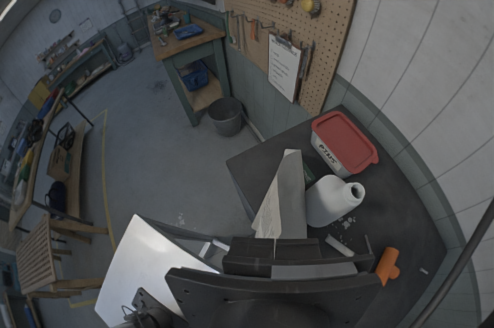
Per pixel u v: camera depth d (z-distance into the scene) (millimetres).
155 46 1025
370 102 435
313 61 534
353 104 504
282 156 453
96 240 1176
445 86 193
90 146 1738
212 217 1317
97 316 774
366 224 359
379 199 385
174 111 1880
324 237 354
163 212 1336
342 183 267
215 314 58
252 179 427
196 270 73
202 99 1657
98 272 1022
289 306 53
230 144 1625
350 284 53
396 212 363
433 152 293
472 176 184
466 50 98
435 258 277
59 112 2412
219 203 1369
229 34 889
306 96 687
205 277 63
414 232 329
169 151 1618
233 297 59
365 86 421
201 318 68
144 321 186
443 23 113
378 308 252
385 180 408
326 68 501
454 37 109
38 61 1171
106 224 1263
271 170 436
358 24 311
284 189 297
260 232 219
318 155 452
